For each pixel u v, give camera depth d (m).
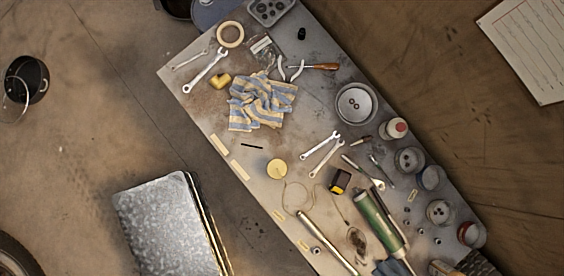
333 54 1.482
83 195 2.277
